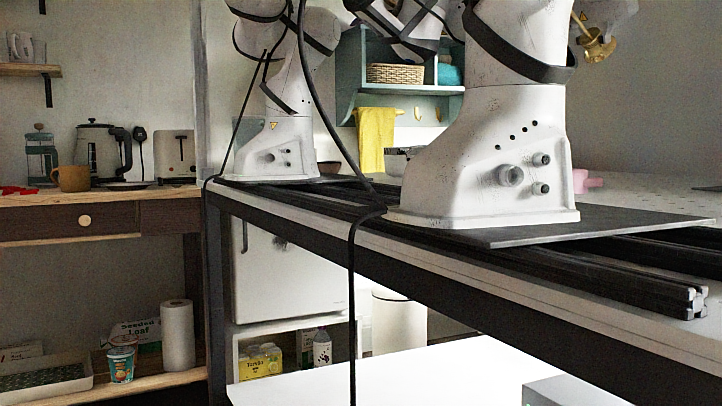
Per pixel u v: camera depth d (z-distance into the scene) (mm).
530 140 589
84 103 2156
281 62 2465
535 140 590
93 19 2141
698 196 1078
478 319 528
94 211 1757
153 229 1840
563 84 614
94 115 2174
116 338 2032
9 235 1667
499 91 604
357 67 2360
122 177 2026
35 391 1779
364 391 1787
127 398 2287
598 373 406
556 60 604
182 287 2380
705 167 1617
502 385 1819
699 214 827
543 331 453
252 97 2426
